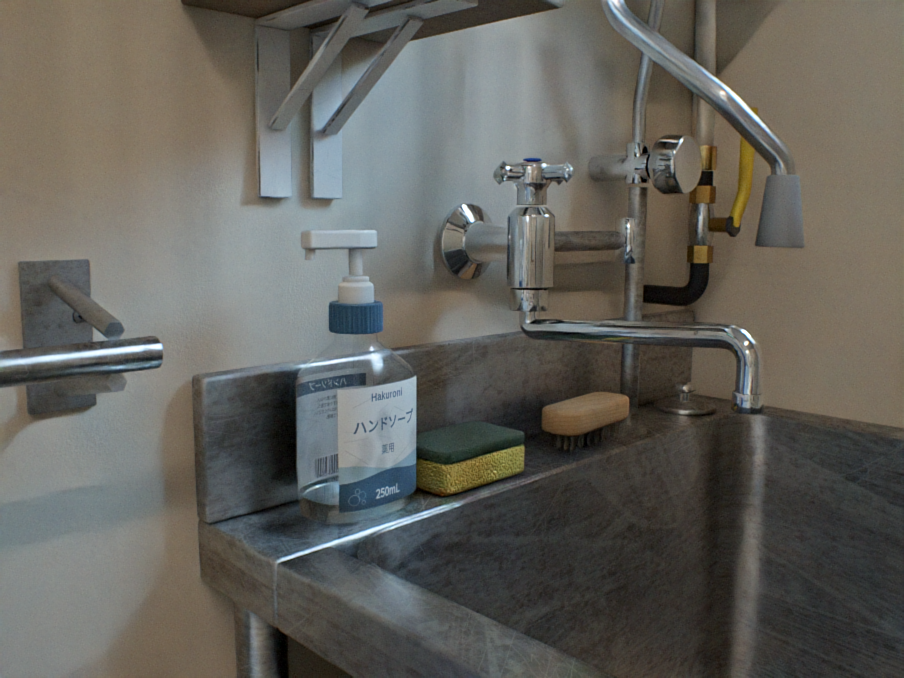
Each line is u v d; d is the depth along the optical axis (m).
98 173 0.437
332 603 0.400
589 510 0.635
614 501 0.659
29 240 0.415
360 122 0.556
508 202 0.670
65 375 0.354
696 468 0.751
